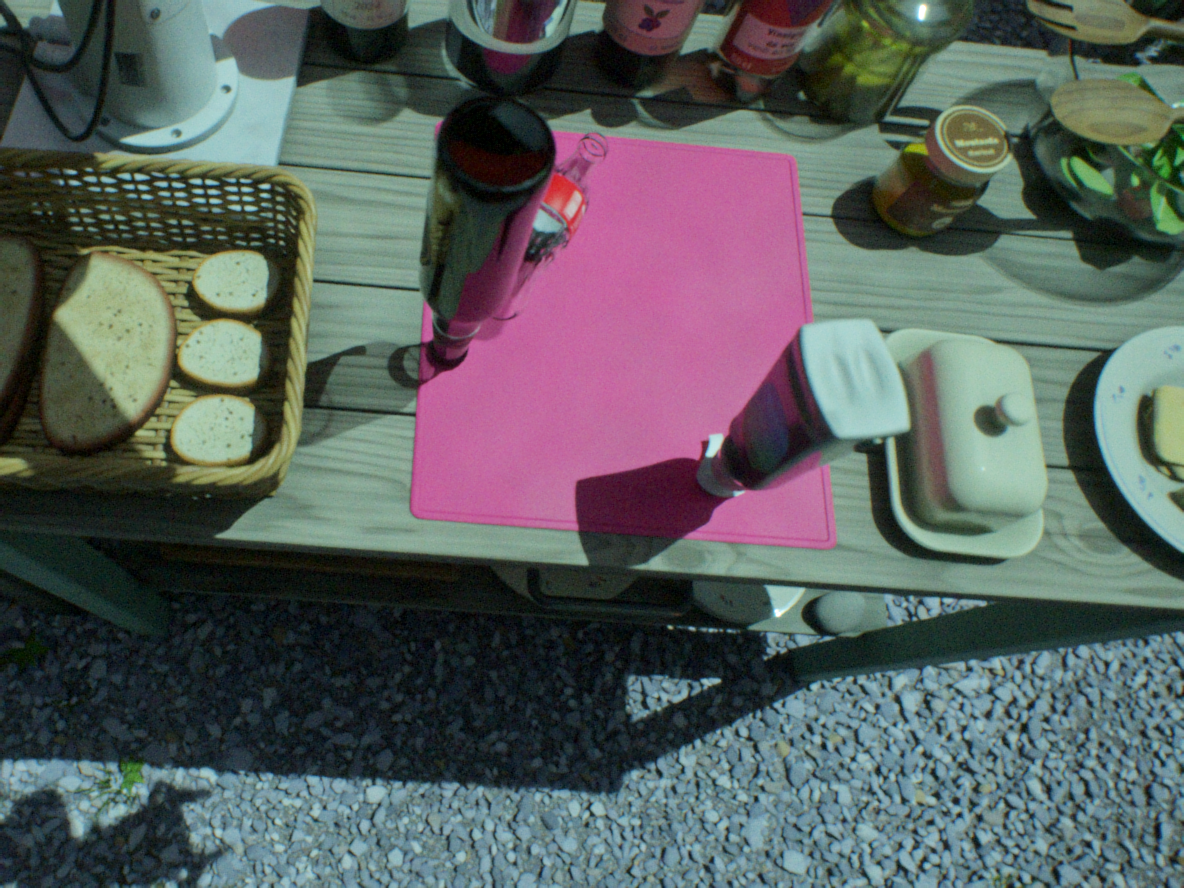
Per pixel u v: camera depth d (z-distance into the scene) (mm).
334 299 629
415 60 709
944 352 593
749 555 587
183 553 1069
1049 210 706
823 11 637
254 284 603
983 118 627
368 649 1285
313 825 1211
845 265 673
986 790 1284
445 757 1252
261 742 1237
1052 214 705
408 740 1251
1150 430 628
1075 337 666
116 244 624
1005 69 755
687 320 644
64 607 1198
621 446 605
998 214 701
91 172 566
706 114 714
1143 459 625
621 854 1219
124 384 573
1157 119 605
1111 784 1306
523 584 1092
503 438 601
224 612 1291
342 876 1190
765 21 642
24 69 639
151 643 1269
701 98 718
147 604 1136
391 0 649
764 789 1269
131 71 586
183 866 1174
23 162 555
